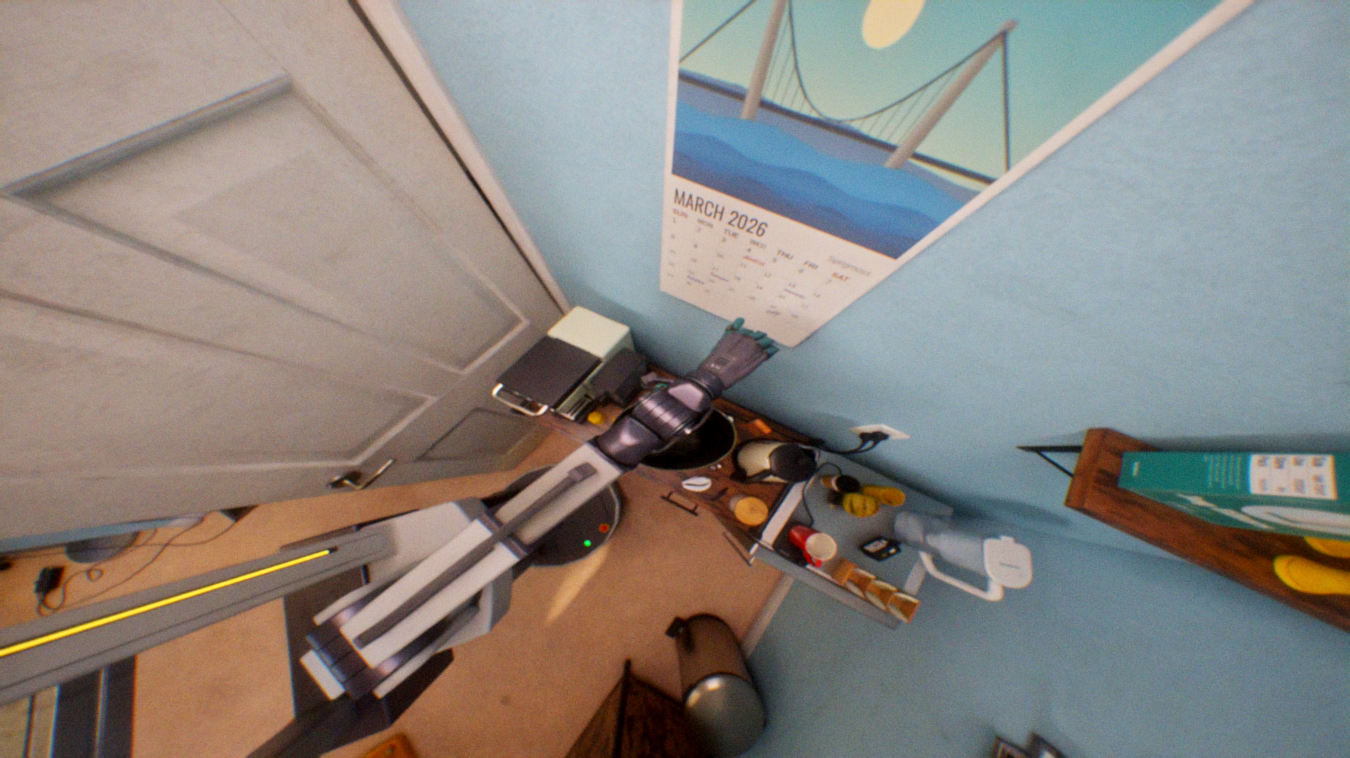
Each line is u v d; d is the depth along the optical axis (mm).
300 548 443
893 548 767
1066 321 265
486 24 261
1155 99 148
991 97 169
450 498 1563
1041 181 192
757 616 1441
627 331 669
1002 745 560
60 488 361
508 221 548
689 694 1014
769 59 197
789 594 1385
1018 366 333
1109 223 195
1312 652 431
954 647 764
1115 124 160
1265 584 300
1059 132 169
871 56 175
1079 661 591
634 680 1257
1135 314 236
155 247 306
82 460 366
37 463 341
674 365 939
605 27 224
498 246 611
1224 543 312
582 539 1305
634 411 367
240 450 492
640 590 1459
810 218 283
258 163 318
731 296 454
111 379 337
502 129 365
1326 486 229
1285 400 242
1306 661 430
